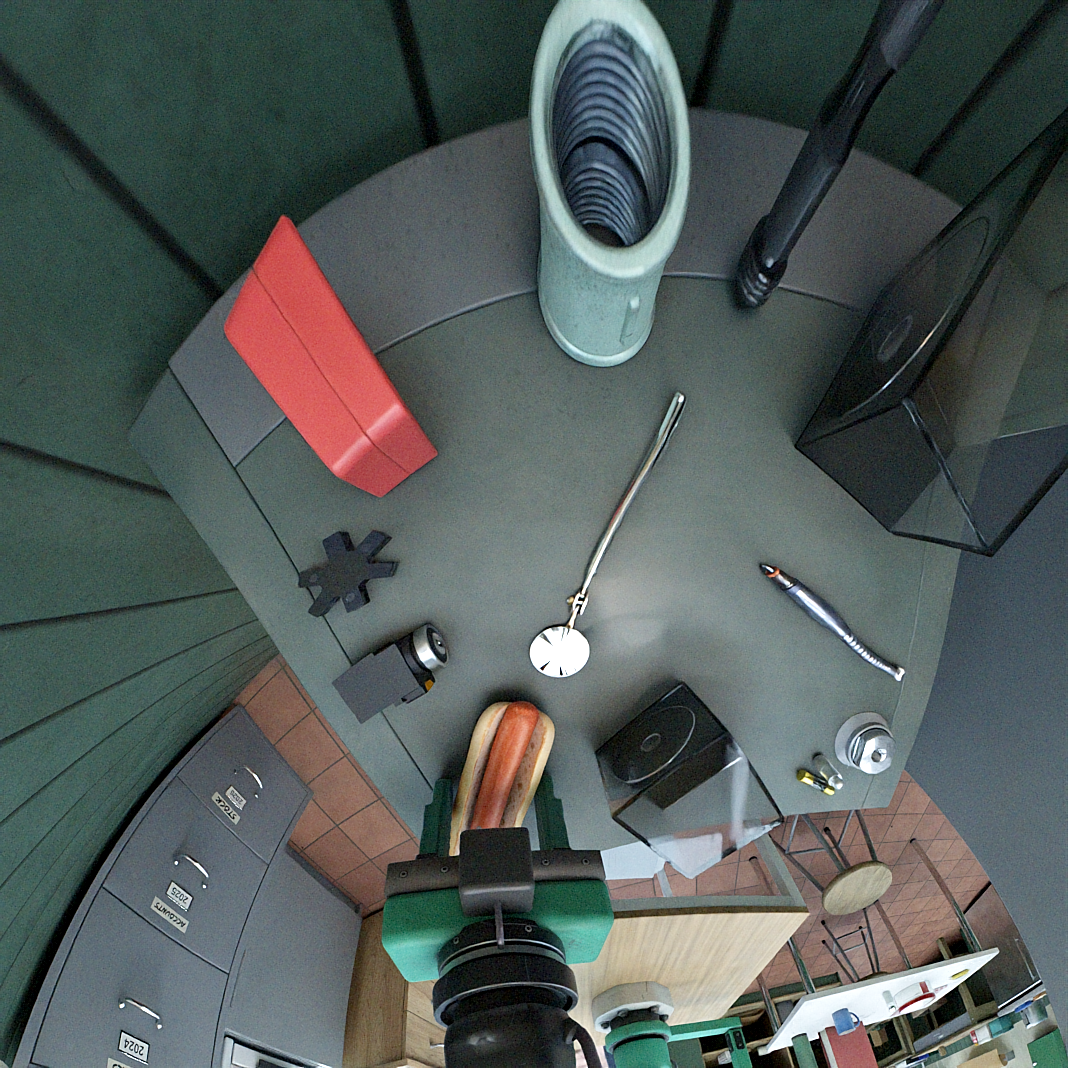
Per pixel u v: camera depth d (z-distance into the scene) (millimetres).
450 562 60
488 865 137
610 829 273
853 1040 1623
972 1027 2390
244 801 457
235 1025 601
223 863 434
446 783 183
